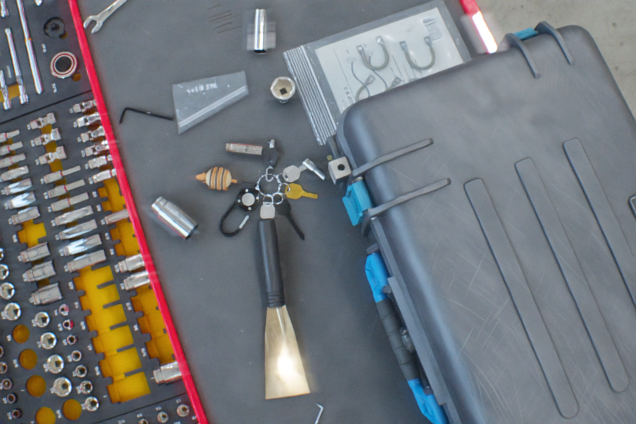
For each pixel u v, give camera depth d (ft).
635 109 6.776
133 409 3.181
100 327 3.361
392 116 2.412
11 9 3.874
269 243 2.889
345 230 3.019
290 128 3.167
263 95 3.218
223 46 3.295
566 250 2.252
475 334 2.173
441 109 2.424
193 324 2.875
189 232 2.906
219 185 3.005
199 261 2.964
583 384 2.117
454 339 2.173
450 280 2.230
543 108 2.431
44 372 3.225
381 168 2.360
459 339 2.169
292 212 3.042
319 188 3.079
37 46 3.799
